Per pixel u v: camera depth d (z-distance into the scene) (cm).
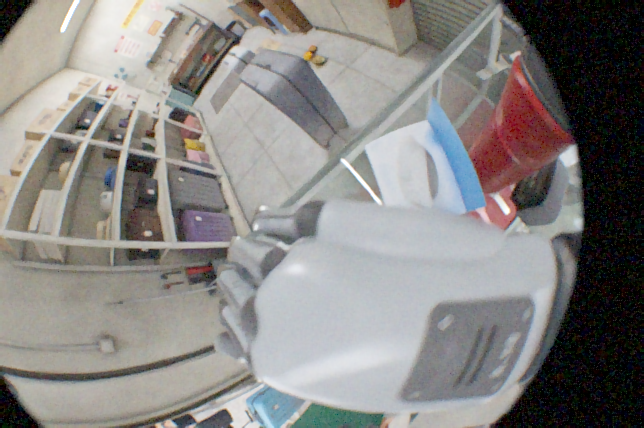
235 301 7.7
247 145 198.2
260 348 5.2
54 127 69.6
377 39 91.9
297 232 6.5
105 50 168.6
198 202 160.1
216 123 255.7
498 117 5.6
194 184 169.9
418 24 58.3
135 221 105.5
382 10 55.7
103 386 36.6
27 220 51.6
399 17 56.8
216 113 261.0
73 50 117.3
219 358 94.9
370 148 20.0
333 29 122.5
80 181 108.0
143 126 220.2
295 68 69.3
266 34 210.6
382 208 5.0
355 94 118.9
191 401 58.3
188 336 104.6
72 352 41.0
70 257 75.0
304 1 98.4
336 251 5.1
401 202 17.0
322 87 83.2
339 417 13.2
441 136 12.9
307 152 145.9
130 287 99.1
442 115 10.9
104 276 88.9
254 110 198.6
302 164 148.1
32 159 48.6
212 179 195.7
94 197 113.6
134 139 191.2
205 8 198.8
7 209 27.2
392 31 68.6
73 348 42.9
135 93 259.5
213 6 200.6
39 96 79.3
